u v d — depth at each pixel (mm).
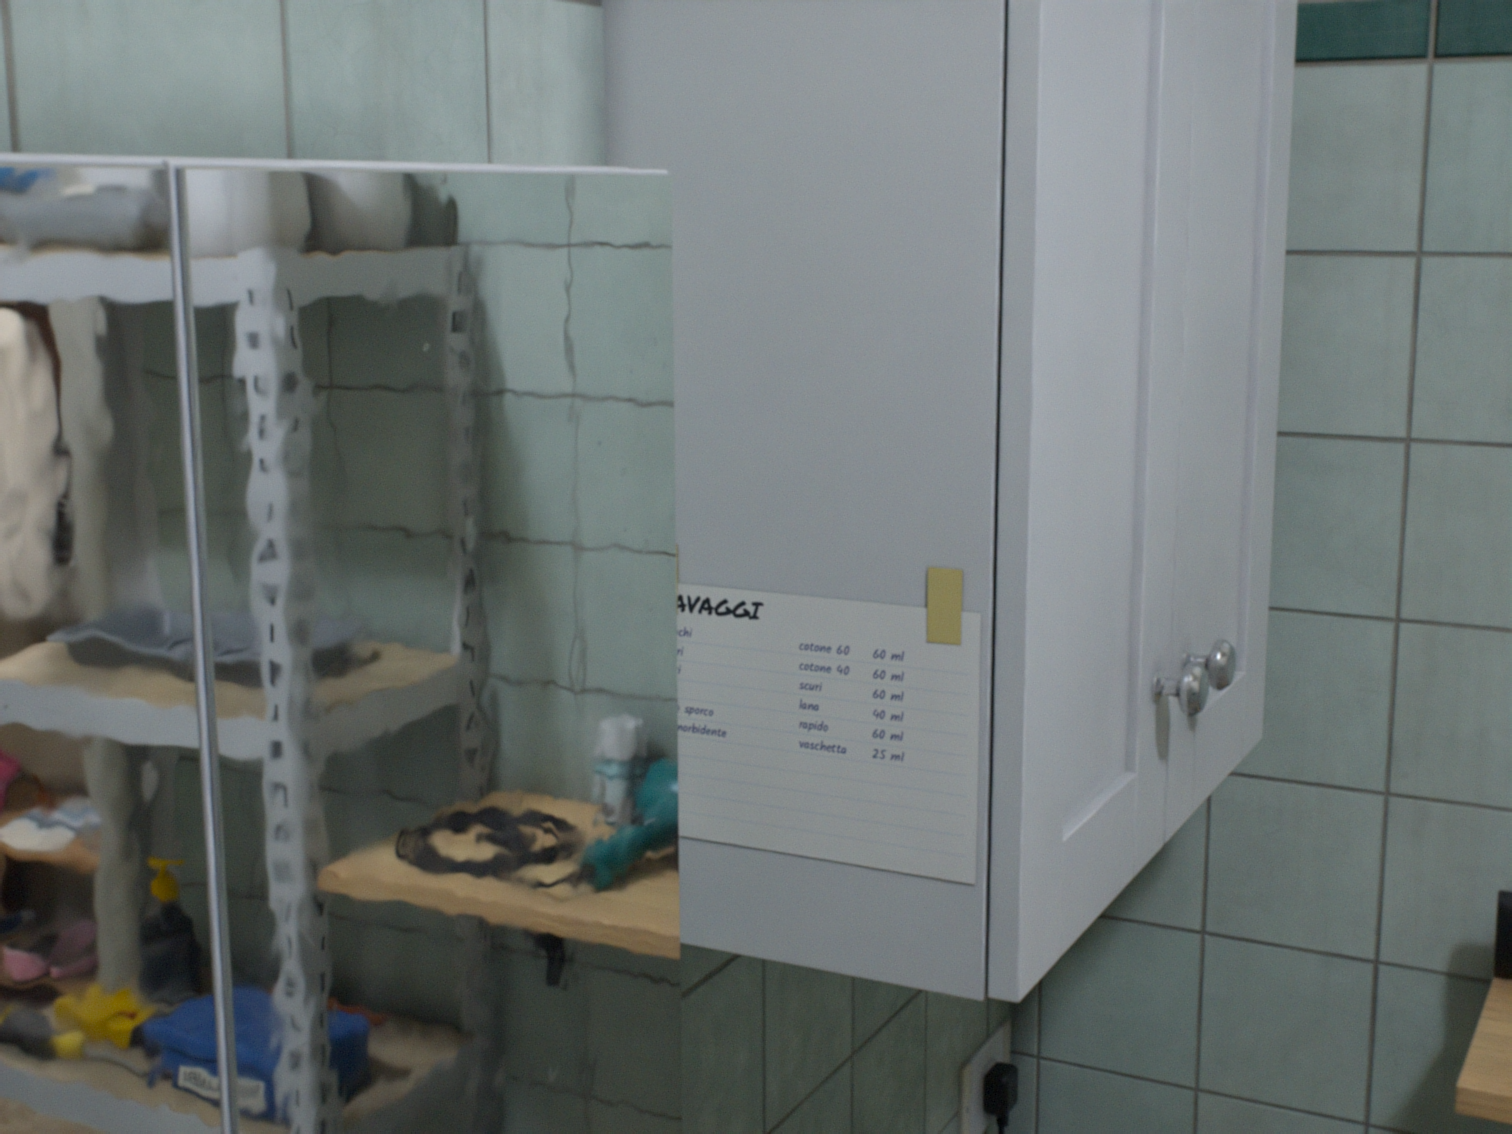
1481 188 1522
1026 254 968
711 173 1037
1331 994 1686
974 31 959
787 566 1056
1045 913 1069
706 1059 1265
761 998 1332
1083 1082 1807
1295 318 1604
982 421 991
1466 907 1621
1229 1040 1735
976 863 1035
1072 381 1034
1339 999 1684
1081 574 1103
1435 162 1534
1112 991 1779
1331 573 1625
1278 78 1405
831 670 1054
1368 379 1585
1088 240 1064
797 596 1056
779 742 1077
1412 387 1572
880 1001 1529
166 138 772
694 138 1038
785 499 1050
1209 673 1279
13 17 701
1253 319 1424
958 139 972
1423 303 1556
